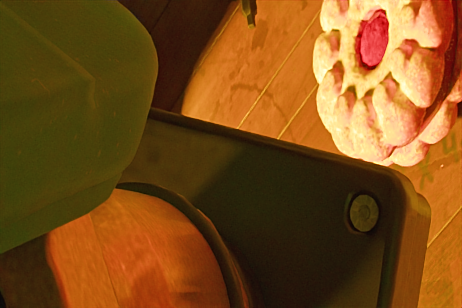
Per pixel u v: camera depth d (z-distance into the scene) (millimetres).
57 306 119
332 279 188
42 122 107
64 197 116
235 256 187
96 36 125
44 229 117
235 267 174
